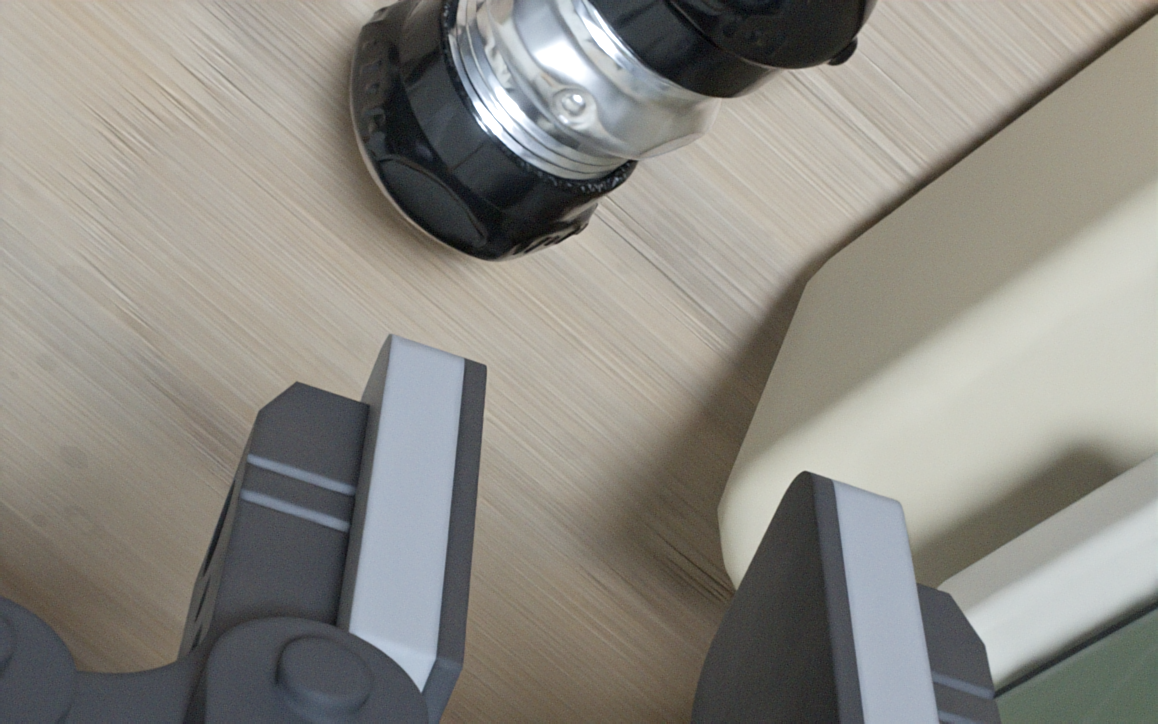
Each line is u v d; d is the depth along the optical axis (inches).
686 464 12.74
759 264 11.86
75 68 12.35
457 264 12.39
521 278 12.33
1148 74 9.74
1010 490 9.84
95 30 12.17
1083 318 9.26
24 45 12.36
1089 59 10.71
